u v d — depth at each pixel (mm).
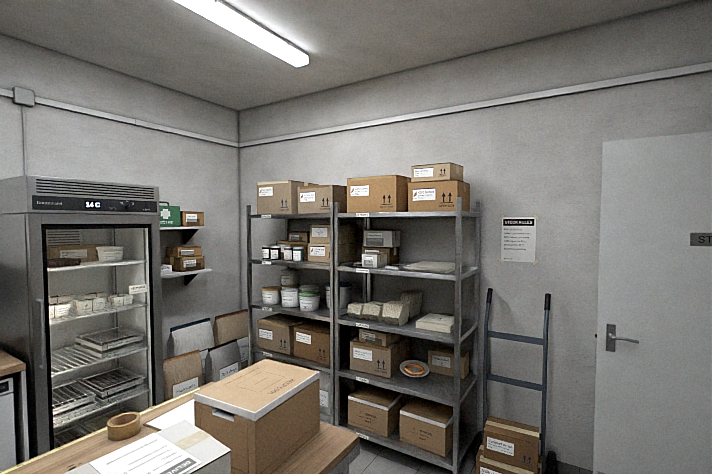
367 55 2545
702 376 1782
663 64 1996
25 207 1905
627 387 1950
